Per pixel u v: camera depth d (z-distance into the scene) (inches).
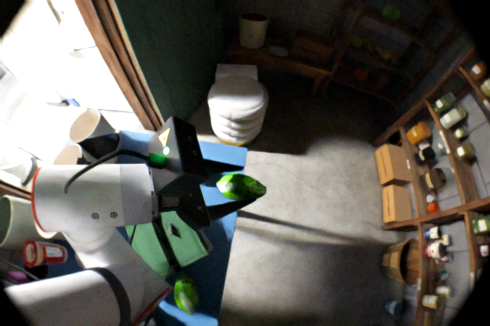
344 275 40.50
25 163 43.95
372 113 69.61
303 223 47.48
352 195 51.58
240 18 49.33
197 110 63.36
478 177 22.02
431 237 28.05
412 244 37.62
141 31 27.08
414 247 37.14
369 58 46.47
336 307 36.29
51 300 2.55
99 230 6.63
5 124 57.58
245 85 45.00
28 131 57.23
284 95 69.13
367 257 42.56
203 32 42.87
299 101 68.20
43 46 39.56
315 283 39.84
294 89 71.35
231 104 41.76
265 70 76.16
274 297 38.28
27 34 30.66
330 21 51.14
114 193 6.24
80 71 41.78
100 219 5.92
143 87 39.96
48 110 63.53
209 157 18.44
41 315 1.98
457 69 21.97
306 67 56.21
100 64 39.32
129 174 7.01
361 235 45.75
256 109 42.27
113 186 6.30
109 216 6.13
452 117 26.13
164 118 50.29
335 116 66.16
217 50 54.07
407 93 52.07
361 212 49.06
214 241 14.86
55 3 35.25
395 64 46.34
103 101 56.20
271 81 72.68
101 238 6.98
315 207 49.63
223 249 14.59
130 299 5.40
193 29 38.93
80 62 38.25
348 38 43.19
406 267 37.75
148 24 27.34
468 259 19.57
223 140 55.85
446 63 31.19
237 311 36.35
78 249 6.47
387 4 36.54
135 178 7.05
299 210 49.13
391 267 35.91
